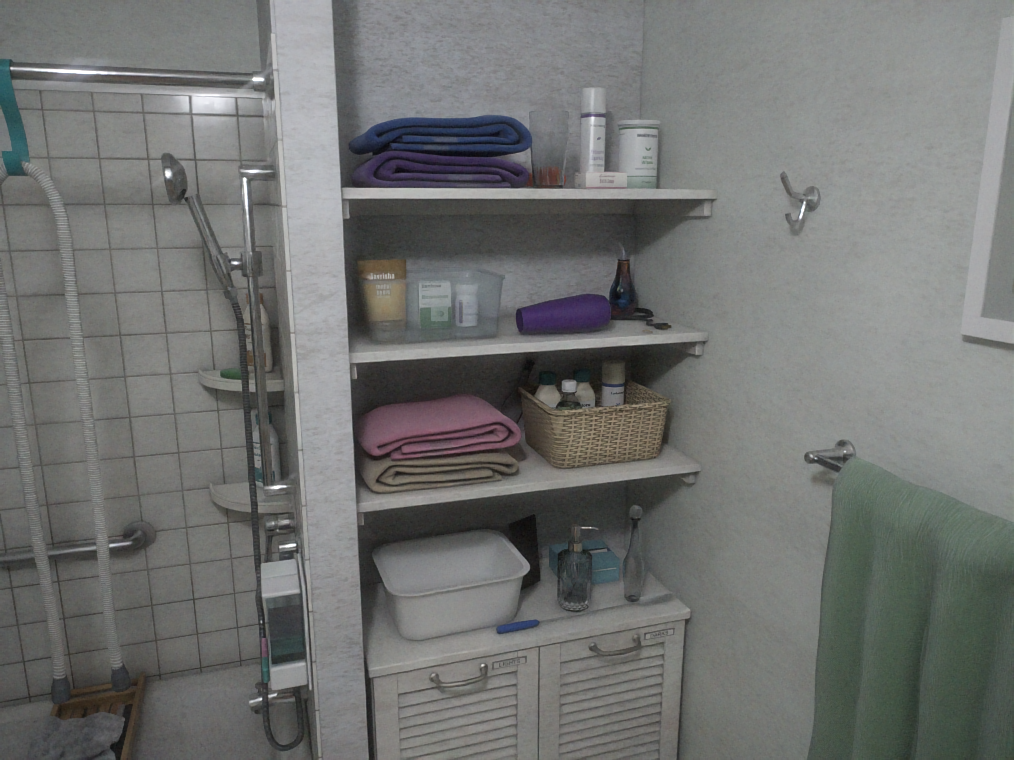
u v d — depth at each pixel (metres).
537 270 1.908
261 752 2.127
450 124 1.453
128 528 2.069
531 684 1.735
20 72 1.170
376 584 1.943
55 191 1.222
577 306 1.629
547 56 1.800
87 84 1.822
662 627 1.816
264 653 1.569
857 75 1.230
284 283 1.445
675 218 1.785
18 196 1.832
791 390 1.438
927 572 1.071
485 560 1.945
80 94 1.826
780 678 1.534
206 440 2.089
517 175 1.533
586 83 1.843
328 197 1.326
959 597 0.993
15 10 1.752
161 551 2.116
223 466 2.118
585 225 1.922
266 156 1.963
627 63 1.864
